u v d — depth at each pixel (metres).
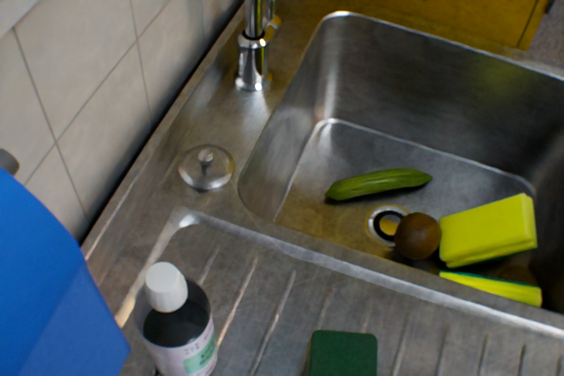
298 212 0.943
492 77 0.874
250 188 0.742
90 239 0.554
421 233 0.837
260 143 0.725
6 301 0.193
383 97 0.991
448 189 0.984
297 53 0.819
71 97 0.487
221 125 0.730
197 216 0.649
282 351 0.562
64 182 0.522
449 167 1.014
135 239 0.625
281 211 0.943
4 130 0.408
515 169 0.998
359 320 0.586
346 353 0.529
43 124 0.458
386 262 0.621
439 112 0.969
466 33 0.868
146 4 0.563
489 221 0.829
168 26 0.632
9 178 0.199
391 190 0.978
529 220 0.793
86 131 0.533
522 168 0.989
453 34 0.867
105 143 0.579
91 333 0.266
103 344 0.286
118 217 0.586
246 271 0.613
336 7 0.891
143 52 0.595
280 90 0.772
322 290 0.605
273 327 0.576
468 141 0.993
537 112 0.889
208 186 0.666
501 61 0.846
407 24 0.874
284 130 0.835
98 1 0.476
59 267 0.218
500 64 0.851
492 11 0.933
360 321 0.585
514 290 0.764
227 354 0.558
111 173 0.614
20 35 0.390
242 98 0.760
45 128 0.463
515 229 0.789
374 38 0.905
